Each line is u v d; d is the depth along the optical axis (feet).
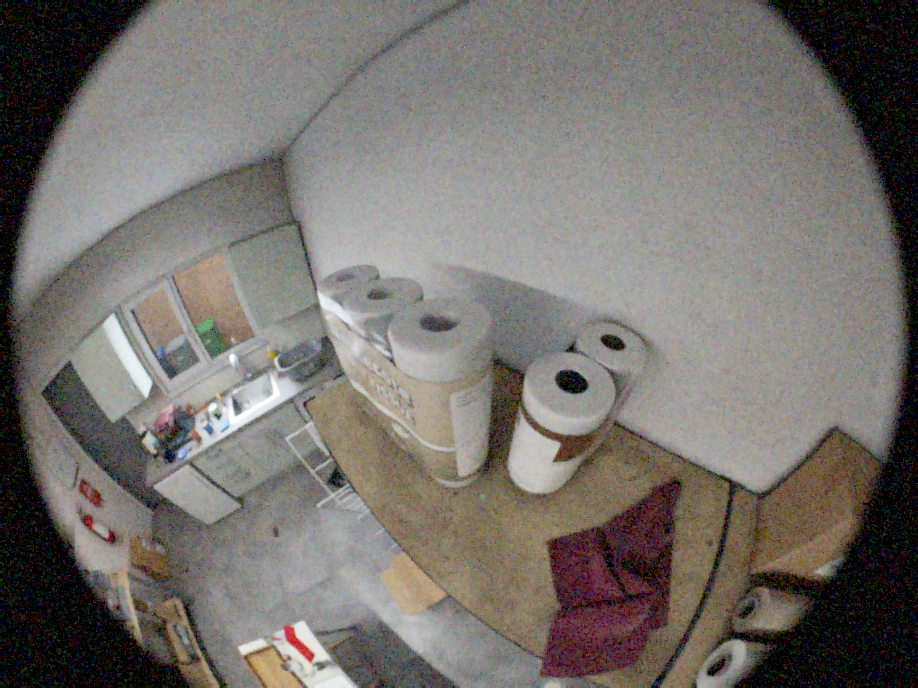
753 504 0.613
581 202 1.118
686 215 0.763
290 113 2.228
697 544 0.636
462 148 1.447
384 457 1.412
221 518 4.438
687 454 1.111
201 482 3.850
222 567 3.029
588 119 0.860
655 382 1.187
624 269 1.108
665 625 0.332
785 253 0.428
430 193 1.850
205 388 5.150
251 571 3.365
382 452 1.442
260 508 5.230
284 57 0.941
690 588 0.441
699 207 0.699
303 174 3.899
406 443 1.289
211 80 0.689
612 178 0.943
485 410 0.949
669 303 0.989
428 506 1.152
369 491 1.214
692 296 0.882
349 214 3.035
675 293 0.947
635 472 1.155
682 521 0.794
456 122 1.365
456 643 2.731
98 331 1.663
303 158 3.615
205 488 3.948
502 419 1.631
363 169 2.361
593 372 0.930
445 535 1.012
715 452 0.941
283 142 3.518
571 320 1.478
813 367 0.372
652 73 0.513
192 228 3.793
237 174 4.180
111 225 1.525
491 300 1.906
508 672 1.909
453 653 2.484
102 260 1.726
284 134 3.048
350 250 3.477
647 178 0.821
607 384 0.868
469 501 1.171
